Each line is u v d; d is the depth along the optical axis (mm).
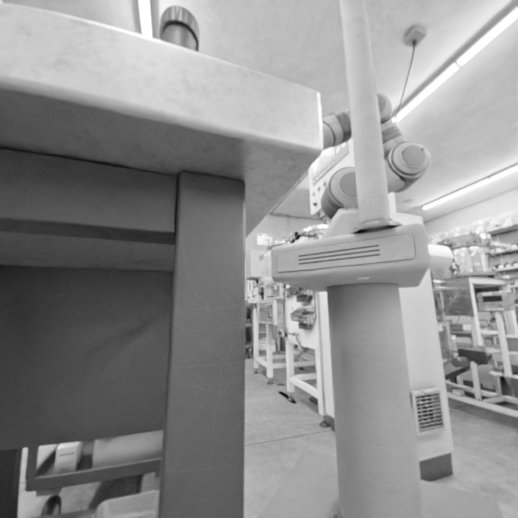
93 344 471
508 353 1730
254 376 2974
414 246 389
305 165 153
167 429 128
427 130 3119
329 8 1860
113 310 491
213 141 131
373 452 486
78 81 106
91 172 145
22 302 449
